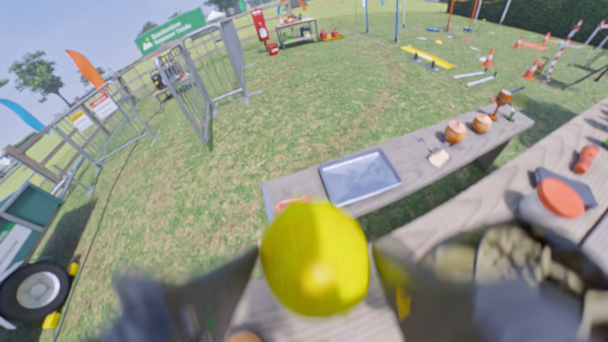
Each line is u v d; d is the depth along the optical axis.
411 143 0.798
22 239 0.791
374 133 1.517
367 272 0.098
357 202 0.672
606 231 0.152
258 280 0.298
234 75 3.291
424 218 0.306
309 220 0.108
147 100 4.287
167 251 1.138
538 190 0.204
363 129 1.574
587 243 0.158
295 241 0.099
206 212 1.318
